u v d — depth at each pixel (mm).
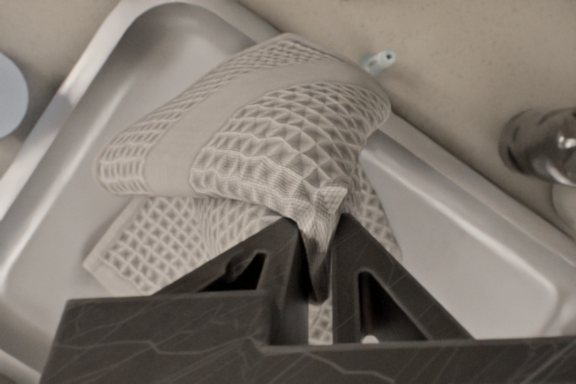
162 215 335
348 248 122
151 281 336
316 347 79
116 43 312
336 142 155
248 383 76
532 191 351
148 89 331
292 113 167
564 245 335
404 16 336
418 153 326
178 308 85
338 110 175
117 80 326
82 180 335
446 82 342
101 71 315
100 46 312
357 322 109
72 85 313
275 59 263
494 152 348
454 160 327
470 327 355
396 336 121
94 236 339
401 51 339
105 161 240
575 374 72
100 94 323
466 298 353
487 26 339
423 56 339
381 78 340
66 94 314
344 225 127
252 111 177
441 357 75
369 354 77
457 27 338
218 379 77
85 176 335
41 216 336
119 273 333
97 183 251
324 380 75
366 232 124
